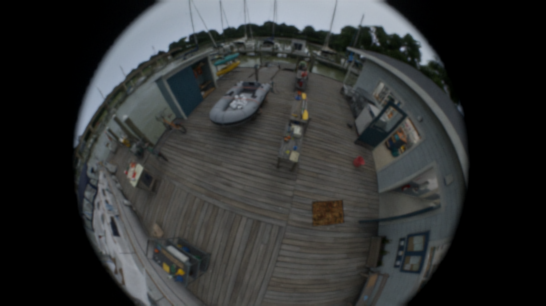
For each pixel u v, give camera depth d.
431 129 0.750
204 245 1.900
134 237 1.182
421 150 1.146
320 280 1.552
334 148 3.300
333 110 4.308
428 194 1.717
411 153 1.503
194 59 2.689
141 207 1.993
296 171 2.882
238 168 2.861
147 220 1.859
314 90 5.097
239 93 3.807
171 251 1.149
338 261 1.768
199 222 2.150
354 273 1.502
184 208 2.259
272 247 2.015
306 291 1.415
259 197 2.542
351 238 2.033
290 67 8.164
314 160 3.055
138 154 2.544
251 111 2.993
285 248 2.009
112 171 2.274
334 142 3.412
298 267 1.775
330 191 2.648
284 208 2.441
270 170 2.871
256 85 3.806
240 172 2.813
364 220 2.032
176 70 2.260
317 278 1.591
